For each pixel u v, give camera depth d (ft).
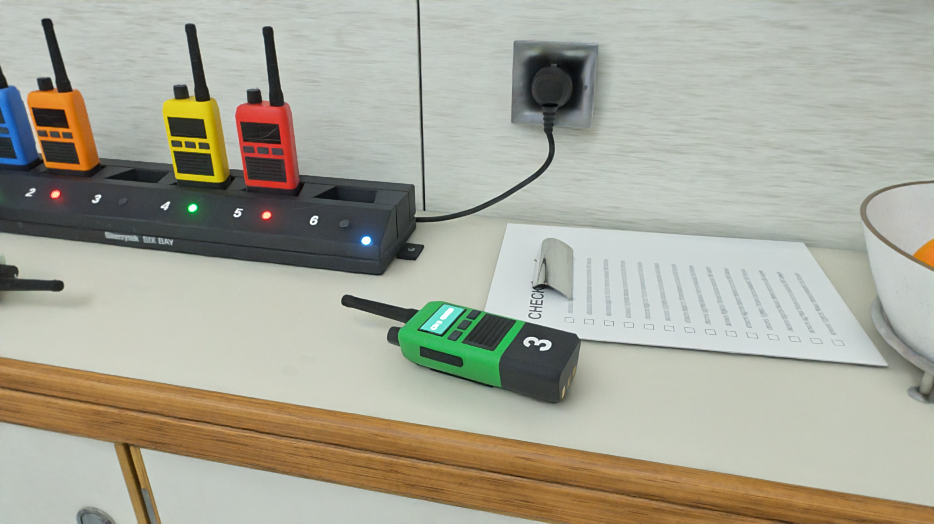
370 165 2.421
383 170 2.418
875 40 1.886
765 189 2.137
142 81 2.484
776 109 2.025
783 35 1.933
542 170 2.142
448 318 1.527
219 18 2.306
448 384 1.513
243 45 2.330
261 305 1.828
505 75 2.167
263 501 1.503
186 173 2.168
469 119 2.260
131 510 1.633
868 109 1.968
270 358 1.603
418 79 2.242
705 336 1.668
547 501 1.259
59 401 1.462
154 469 1.543
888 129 1.979
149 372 1.551
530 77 2.090
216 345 1.652
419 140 2.335
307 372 1.553
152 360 1.594
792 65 1.962
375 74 2.266
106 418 1.447
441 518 1.395
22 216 2.191
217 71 2.396
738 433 1.369
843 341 1.649
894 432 1.373
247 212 2.059
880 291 1.552
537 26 2.078
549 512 1.270
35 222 2.189
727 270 1.991
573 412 1.427
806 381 1.527
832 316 1.756
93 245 2.169
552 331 1.484
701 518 1.192
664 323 1.722
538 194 2.322
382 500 1.412
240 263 2.056
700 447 1.332
